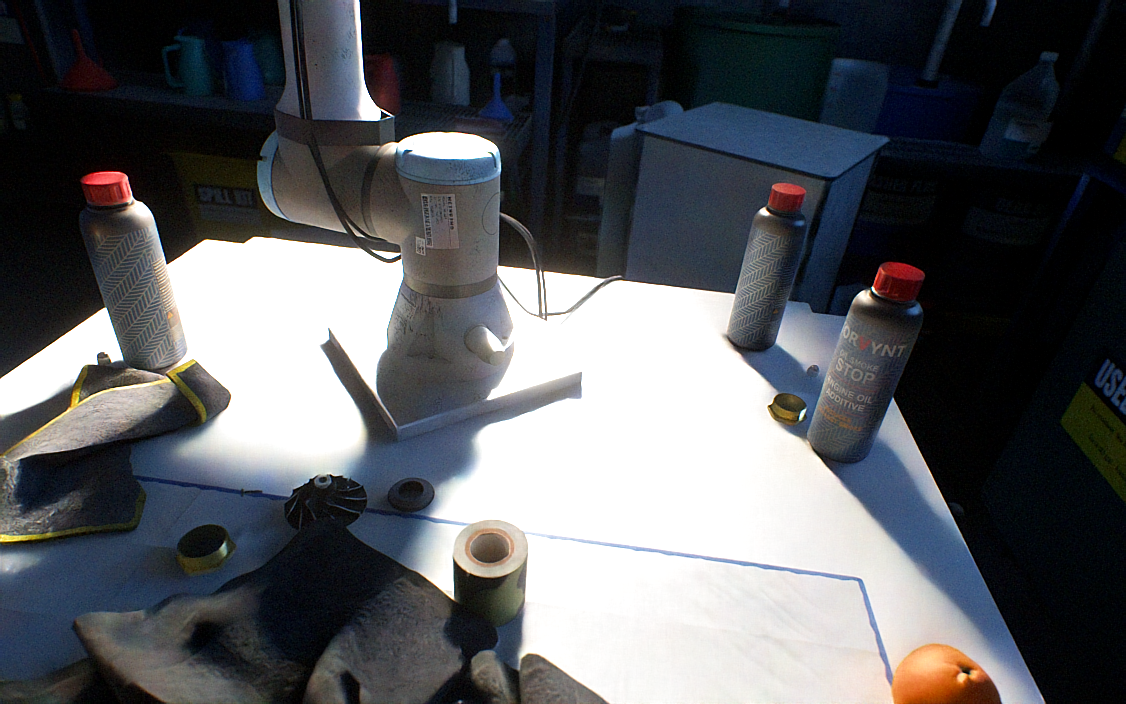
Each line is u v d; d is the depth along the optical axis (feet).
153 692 1.097
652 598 1.541
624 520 1.742
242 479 1.761
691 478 1.896
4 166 8.844
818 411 1.995
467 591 1.397
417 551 1.604
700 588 1.576
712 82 7.418
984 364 7.519
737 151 4.588
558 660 1.394
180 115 6.929
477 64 9.410
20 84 8.236
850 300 7.640
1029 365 7.469
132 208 1.911
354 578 1.469
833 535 1.753
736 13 8.337
